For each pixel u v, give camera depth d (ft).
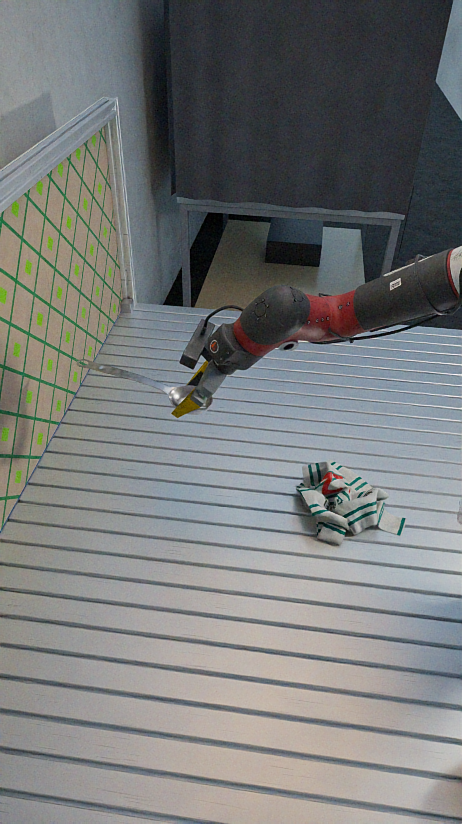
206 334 3.613
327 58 7.693
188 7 7.537
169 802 2.865
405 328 3.303
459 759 3.043
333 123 8.183
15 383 4.131
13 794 2.911
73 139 4.485
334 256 12.897
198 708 3.216
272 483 4.553
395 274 3.115
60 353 4.907
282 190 8.849
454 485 4.578
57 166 4.477
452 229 16.219
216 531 4.175
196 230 14.063
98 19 6.732
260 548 4.072
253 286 11.709
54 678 3.329
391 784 2.946
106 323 6.077
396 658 3.464
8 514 4.226
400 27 7.347
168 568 3.922
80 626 3.616
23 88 5.228
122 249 6.222
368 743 3.094
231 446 4.874
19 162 3.791
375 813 2.847
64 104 6.096
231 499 4.415
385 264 9.486
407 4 7.190
